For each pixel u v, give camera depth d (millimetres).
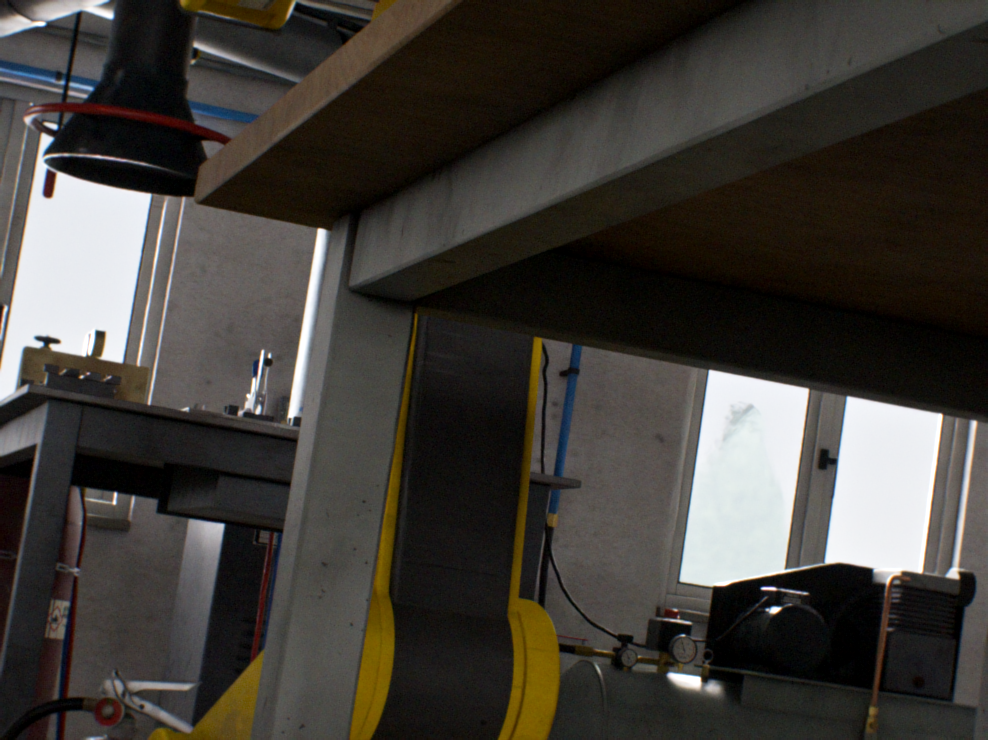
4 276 6436
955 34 727
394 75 1104
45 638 4800
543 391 6804
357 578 1444
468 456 2036
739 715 6199
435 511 2014
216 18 2105
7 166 6446
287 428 3488
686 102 938
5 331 6428
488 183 1192
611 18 954
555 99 1103
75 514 4855
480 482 2037
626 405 6875
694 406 6998
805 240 1347
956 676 6694
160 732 2238
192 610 5886
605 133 1028
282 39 5927
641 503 6868
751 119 873
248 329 6565
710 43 924
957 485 7219
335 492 1444
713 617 6562
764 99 860
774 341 1540
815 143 894
